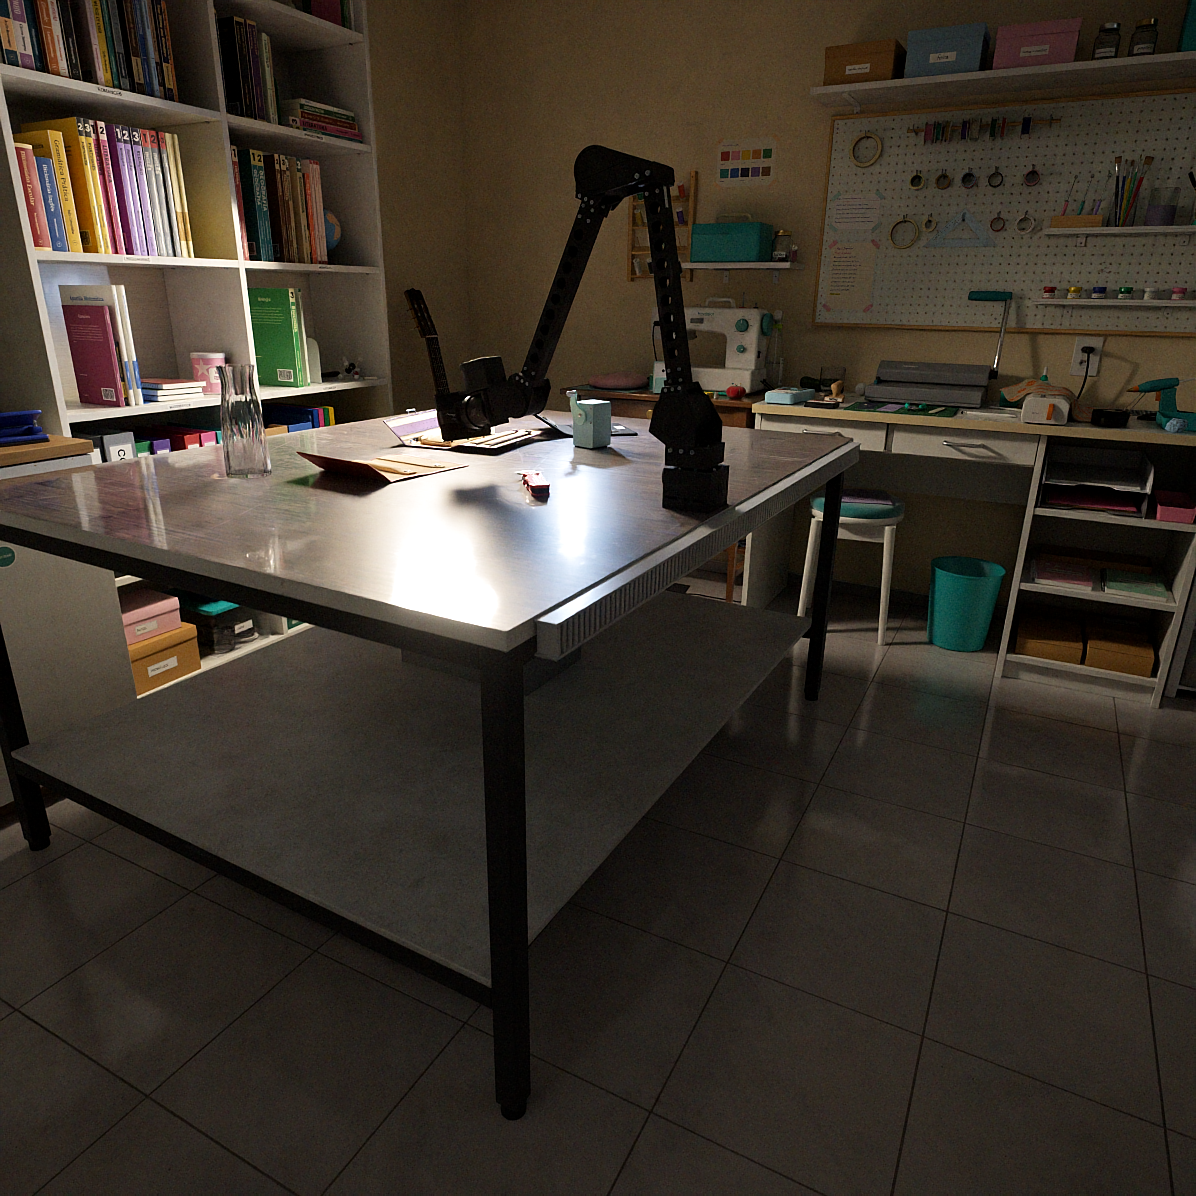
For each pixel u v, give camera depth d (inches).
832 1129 44.81
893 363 109.19
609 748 64.33
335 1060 48.42
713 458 53.84
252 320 97.73
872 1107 46.06
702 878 63.97
